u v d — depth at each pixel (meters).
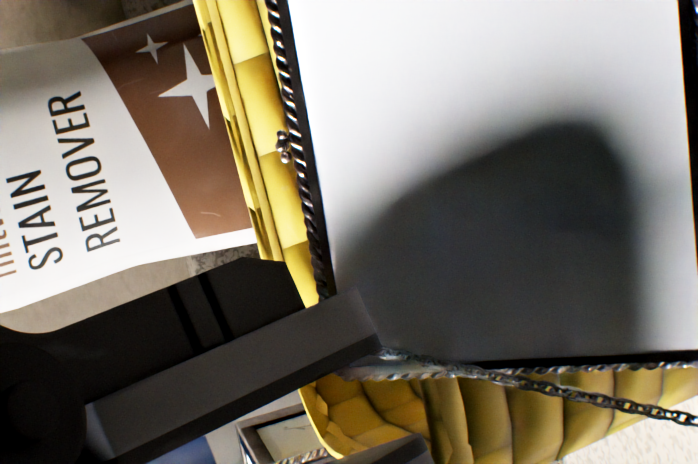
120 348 0.145
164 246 0.574
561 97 0.236
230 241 0.581
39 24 0.698
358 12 0.238
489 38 0.235
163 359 0.148
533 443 0.302
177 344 0.149
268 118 0.413
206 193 0.567
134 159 0.563
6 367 0.132
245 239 0.583
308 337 0.154
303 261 0.414
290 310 0.159
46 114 0.561
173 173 0.565
